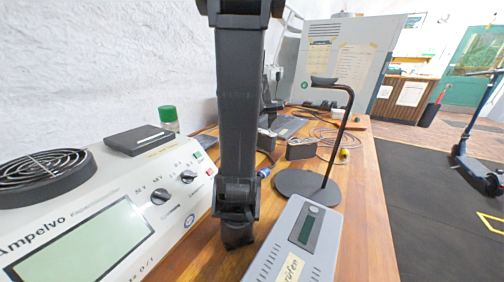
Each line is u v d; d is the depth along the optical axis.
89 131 0.495
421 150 2.561
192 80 0.725
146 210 0.260
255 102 0.197
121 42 0.463
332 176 0.500
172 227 0.276
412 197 1.641
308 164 0.554
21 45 0.333
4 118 0.357
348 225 0.351
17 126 0.375
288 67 1.679
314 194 0.415
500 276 1.044
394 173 1.993
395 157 2.338
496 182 1.643
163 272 0.263
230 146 0.228
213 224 0.342
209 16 0.154
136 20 0.465
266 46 1.120
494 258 1.141
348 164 0.563
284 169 0.505
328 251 0.213
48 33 0.353
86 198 0.221
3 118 0.356
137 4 0.448
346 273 0.271
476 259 1.131
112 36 0.443
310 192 0.420
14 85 0.348
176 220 0.282
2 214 0.191
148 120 0.636
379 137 2.961
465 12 4.005
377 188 0.459
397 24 0.974
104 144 0.346
